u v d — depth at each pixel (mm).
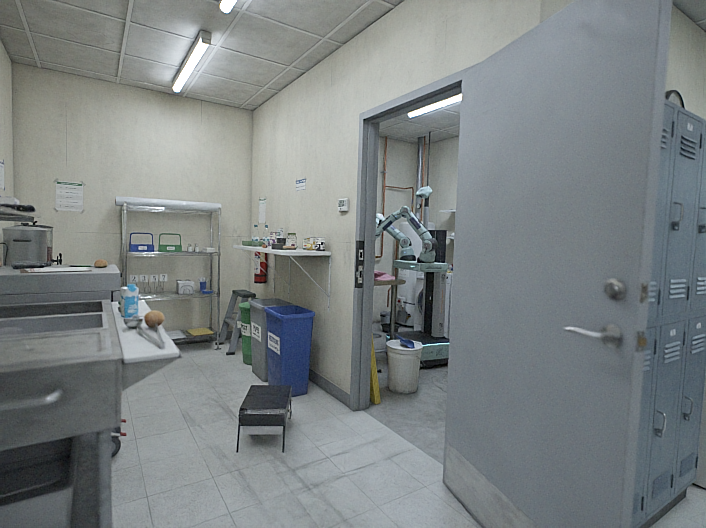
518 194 1558
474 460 1805
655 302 1582
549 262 1407
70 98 3742
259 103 4408
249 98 4254
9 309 1942
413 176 6088
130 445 2332
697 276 1812
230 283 4680
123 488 1944
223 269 4624
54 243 3752
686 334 1788
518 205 1558
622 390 1146
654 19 1074
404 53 2399
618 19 1172
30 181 3626
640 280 1105
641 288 1108
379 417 2797
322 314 3277
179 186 4307
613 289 1159
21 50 3265
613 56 1185
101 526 1236
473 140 1843
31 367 1097
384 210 5832
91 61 3437
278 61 3316
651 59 1080
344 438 2492
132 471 2083
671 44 2374
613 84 1184
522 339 1528
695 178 1719
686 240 1712
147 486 1965
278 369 3078
